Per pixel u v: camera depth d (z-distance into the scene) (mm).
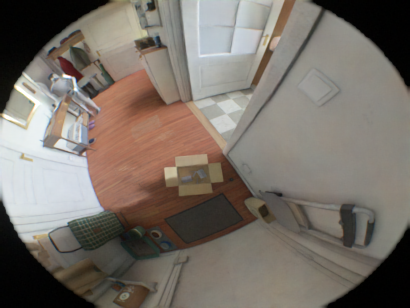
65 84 497
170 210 1093
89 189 1006
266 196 641
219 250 756
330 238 219
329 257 168
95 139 1260
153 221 1048
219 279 362
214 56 774
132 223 1017
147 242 871
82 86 1162
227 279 346
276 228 729
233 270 429
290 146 375
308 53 100
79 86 1112
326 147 232
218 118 1384
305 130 276
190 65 816
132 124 1342
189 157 1121
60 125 591
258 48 726
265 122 425
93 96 1547
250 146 665
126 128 1325
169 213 1083
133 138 1289
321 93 152
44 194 307
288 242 494
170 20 239
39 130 355
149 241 918
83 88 1179
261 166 682
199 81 1100
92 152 1221
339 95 120
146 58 605
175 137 1306
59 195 500
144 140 1285
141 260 778
